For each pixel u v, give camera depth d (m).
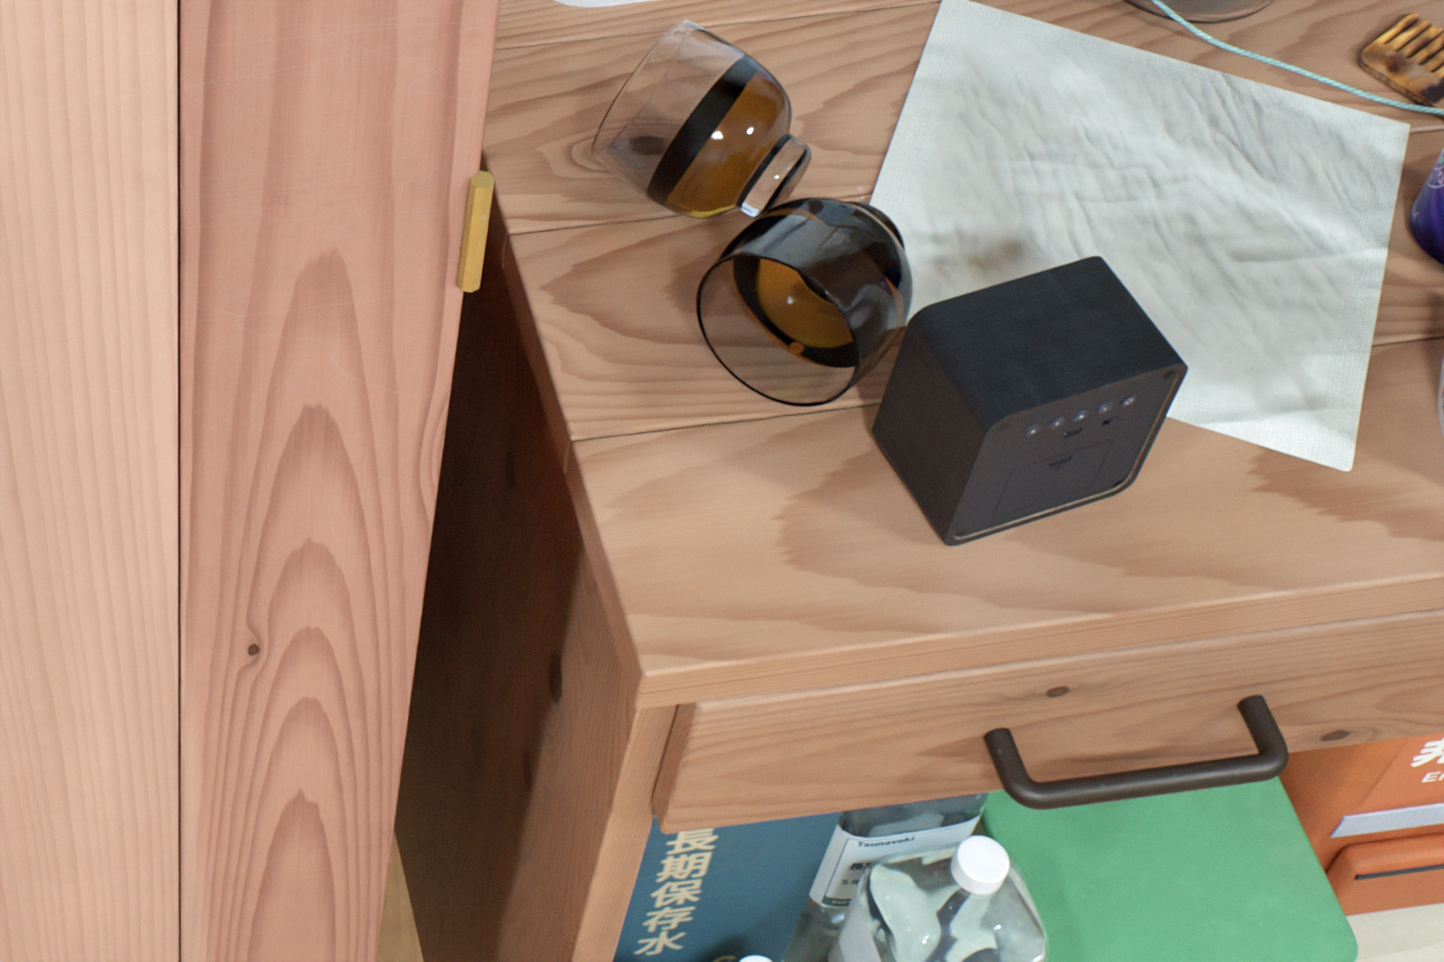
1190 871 1.703
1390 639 1.200
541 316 1.270
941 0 1.413
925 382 1.145
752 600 1.159
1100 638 1.165
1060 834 1.722
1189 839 1.718
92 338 0.986
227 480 1.069
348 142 0.921
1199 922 1.679
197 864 1.324
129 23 0.862
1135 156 1.331
